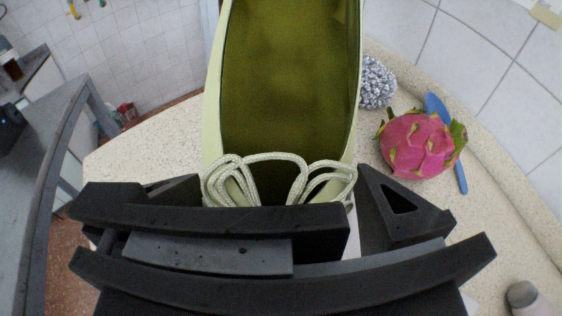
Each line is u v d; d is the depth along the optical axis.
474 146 0.253
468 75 0.235
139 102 1.382
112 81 1.099
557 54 0.091
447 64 0.261
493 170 0.228
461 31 0.206
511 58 0.153
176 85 1.517
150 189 0.074
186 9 1.106
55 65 0.668
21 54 0.468
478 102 0.238
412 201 0.072
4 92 0.332
